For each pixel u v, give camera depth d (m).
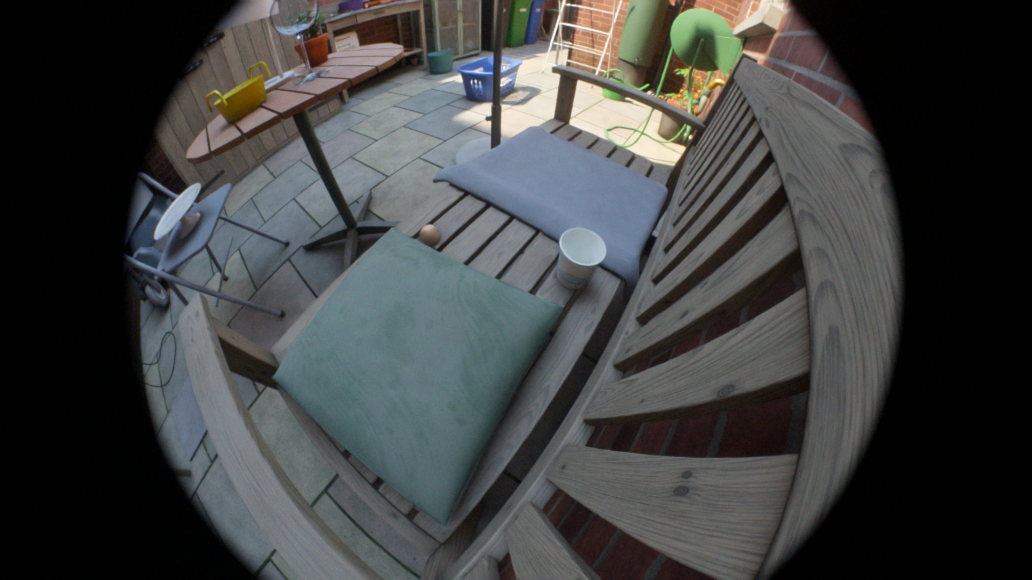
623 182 0.682
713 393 0.107
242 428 0.160
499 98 1.086
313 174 1.354
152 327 0.679
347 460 0.329
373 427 0.276
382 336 0.329
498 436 0.357
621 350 0.309
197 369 0.177
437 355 0.327
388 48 0.570
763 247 0.126
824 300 0.058
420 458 0.267
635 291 0.406
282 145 1.577
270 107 0.365
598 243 0.453
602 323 0.936
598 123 1.797
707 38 0.758
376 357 0.315
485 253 0.530
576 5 2.035
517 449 0.349
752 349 0.096
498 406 0.324
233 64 0.818
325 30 1.345
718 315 0.158
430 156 1.430
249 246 1.039
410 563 0.479
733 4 1.120
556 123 0.856
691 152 0.624
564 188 0.646
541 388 0.399
